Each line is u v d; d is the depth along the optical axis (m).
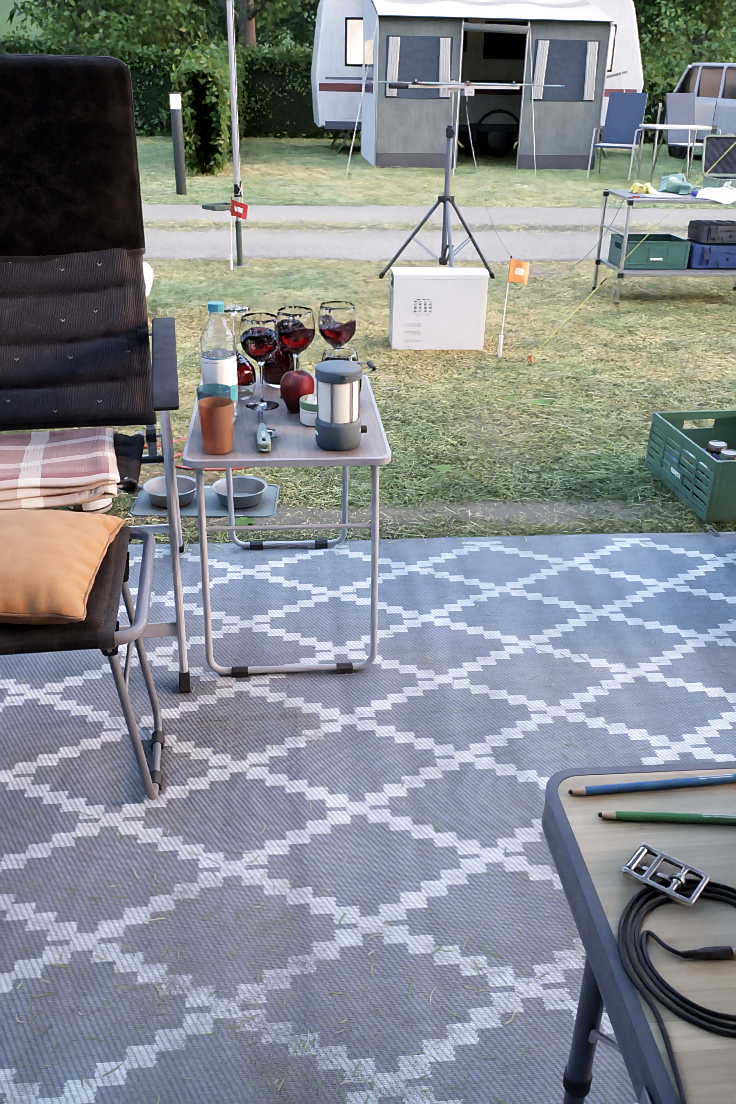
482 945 1.440
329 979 1.381
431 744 1.872
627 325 5.044
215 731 1.897
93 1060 1.262
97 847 1.606
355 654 2.158
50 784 1.747
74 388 2.130
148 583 1.600
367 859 1.595
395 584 2.457
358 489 3.014
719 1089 0.520
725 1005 0.567
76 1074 1.244
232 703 1.979
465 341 4.576
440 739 1.887
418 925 1.472
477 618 2.308
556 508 2.921
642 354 4.591
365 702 1.990
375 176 12.187
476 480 3.115
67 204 2.001
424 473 3.155
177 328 4.865
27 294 2.079
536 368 4.282
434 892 1.532
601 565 2.578
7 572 1.427
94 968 1.391
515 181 12.016
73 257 2.063
